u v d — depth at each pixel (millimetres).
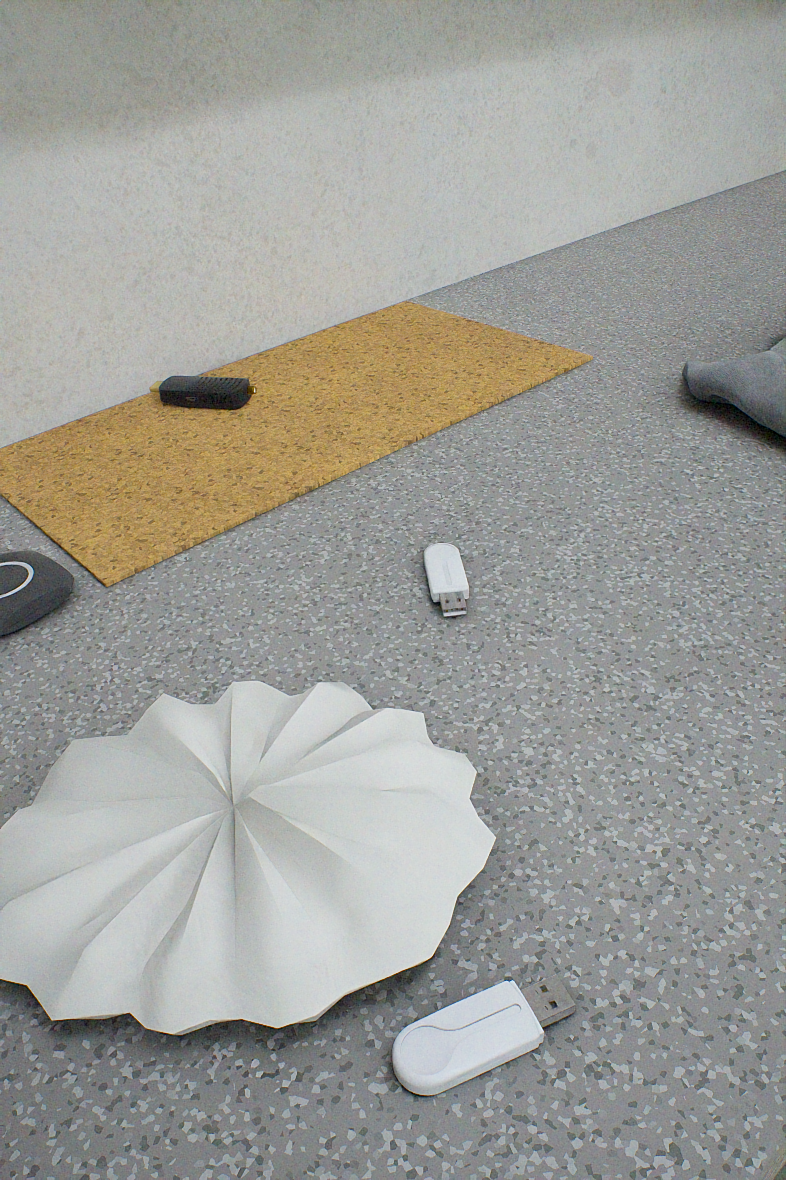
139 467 606
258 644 449
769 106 1133
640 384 668
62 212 621
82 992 282
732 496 533
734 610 446
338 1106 267
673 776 363
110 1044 287
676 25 958
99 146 619
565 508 534
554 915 315
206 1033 288
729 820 343
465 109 817
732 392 595
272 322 772
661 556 488
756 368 598
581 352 724
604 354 718
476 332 766
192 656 445
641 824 345
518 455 590
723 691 400
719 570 474
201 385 674
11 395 648
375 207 795
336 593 480
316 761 344
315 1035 286
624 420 621
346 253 794
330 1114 265
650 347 724
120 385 702
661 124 1007
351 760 334
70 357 667
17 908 296
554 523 521
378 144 770
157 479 590
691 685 405
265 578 495
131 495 575
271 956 273
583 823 347
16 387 648
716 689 402
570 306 813
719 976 292
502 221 904
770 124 1150
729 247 932
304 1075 275
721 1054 271
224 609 475
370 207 791
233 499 562
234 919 293
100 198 634
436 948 286
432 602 468
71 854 316
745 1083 264
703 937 304
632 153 993
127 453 624
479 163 853
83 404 688
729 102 1074
